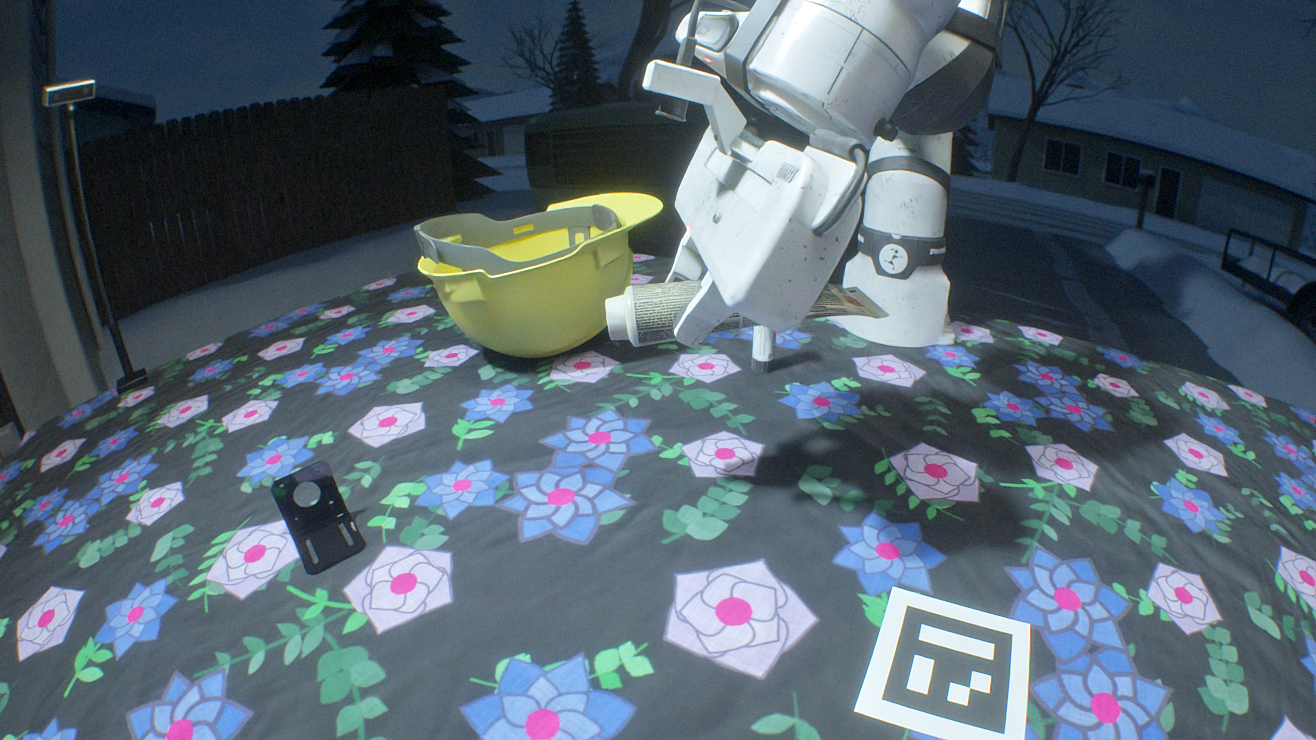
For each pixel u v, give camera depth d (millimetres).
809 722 220
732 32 246
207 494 360
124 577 255
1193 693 175
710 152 341
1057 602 263
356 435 460
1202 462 368
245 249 4017
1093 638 232
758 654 260
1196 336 2806
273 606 266
